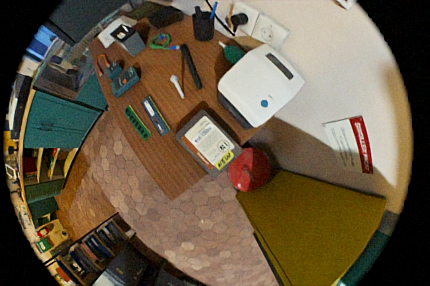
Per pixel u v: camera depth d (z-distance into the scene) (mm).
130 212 1015
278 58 171
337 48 88
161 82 306
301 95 276
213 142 274
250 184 687
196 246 1004
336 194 259
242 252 1000
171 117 302
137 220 1012
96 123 1047
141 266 797
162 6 324
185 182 297
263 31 190
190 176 298
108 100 305
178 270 985
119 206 1016
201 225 1015
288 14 116
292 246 251
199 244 1005
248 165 686
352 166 192
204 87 305
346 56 81
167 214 1018
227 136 275
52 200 893
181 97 304
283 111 407
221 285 970
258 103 198
